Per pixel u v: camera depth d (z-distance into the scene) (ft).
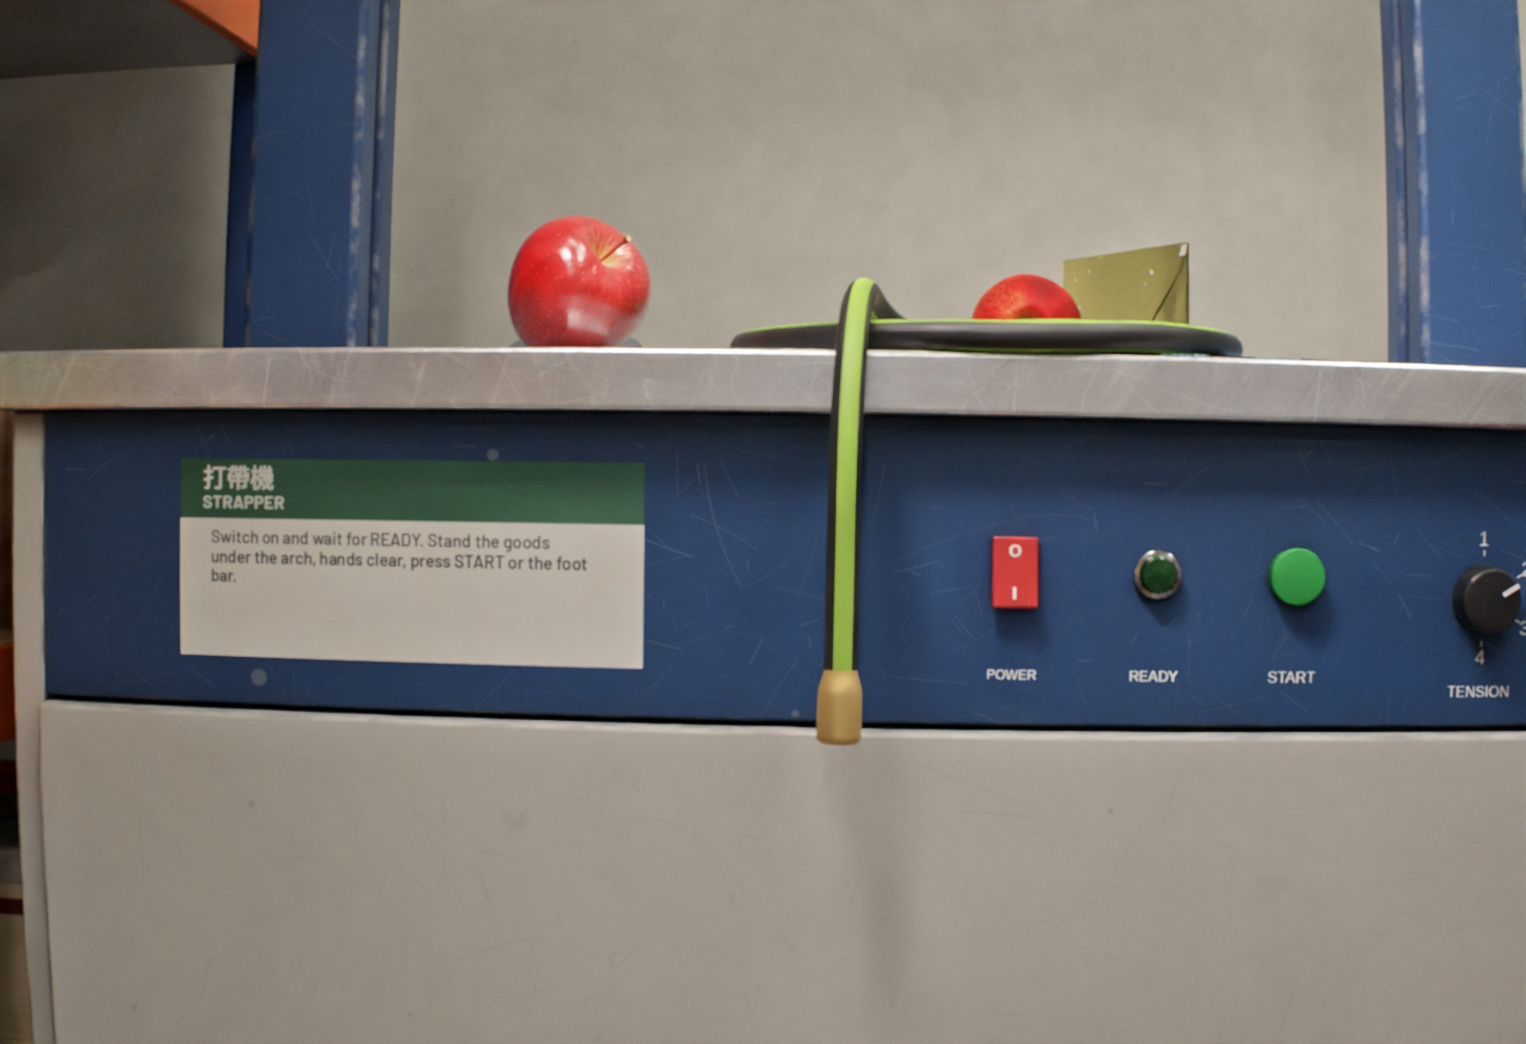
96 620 3.159
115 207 5.341
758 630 3.090
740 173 5.228
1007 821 3.023
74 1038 3.134
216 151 5.317
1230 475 3.036
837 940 3.045
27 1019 3.976
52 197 5.353
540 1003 3.079
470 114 5.269
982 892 3.029
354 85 3.848
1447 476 3.013
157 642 3.154
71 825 3.121
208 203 5.323
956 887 3.031
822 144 5.212
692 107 5.230
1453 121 3.711
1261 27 5.125
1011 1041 3.033
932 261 5.204
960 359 2.992
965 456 3.061
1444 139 3.713
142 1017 3.124
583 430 3.097
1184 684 3.051
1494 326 3.720
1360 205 5.125
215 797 3.102
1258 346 5.156
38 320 5.367
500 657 3.115
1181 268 4.303
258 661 3.143
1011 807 3.022
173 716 3.102
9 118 5.355
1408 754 2.979
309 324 3.868
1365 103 5.114
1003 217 5.188
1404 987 2.990
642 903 3.063
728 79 5.222
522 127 5.261
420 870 3.084
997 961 3.031
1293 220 5.138
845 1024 3.049
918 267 5.207
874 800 3.035
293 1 3.850
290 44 3.853
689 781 3.052
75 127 5.342
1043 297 4.029
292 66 3.855
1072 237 5.178
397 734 3.079
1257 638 3.041
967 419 3.060
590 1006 3.074
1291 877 2.997
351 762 3.085
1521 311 3.715
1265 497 3.033
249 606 3.139
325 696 3.138
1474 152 3.710
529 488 3.104
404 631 3.124
